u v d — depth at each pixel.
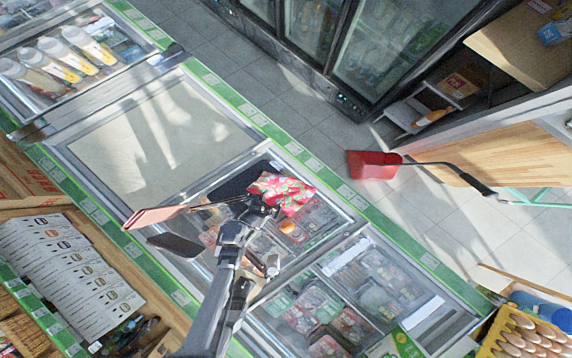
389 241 0.657
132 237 0.630
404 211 1.477
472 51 1.087
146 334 1.210
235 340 0.585
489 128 0.831
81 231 1.304
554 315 1.077
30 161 1.473
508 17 0.684
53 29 0.780
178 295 0.610
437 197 1.498
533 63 0.656
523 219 1.479
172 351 1.110
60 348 0.826
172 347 1.127
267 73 1.648
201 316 0.295
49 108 0.694
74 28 0.626
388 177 1.301
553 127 0.698
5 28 1.026
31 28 0.750
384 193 1.498
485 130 0.851
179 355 0.249
